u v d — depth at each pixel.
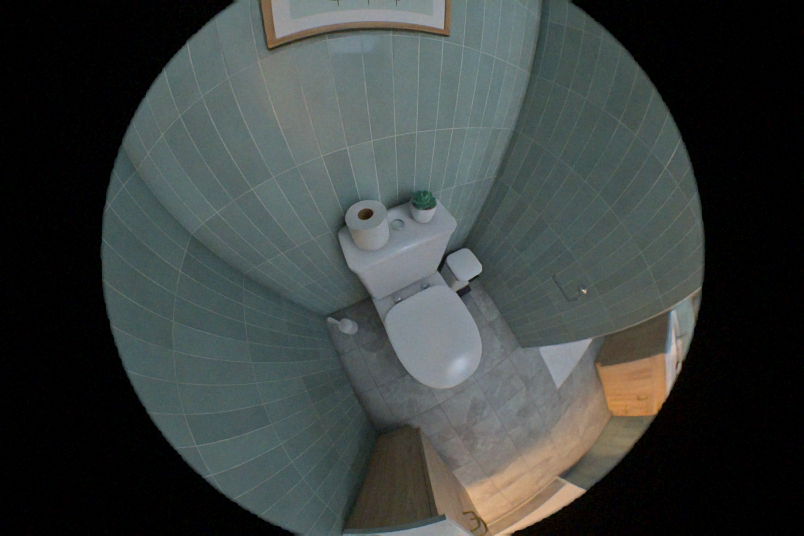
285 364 0.458
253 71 0.109
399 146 0.413
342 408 0.610
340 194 0.453
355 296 1.091
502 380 0.854
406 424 0.738
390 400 0.833
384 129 0.354
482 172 0.661
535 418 0.629
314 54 0.145
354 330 1.027
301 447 0.231
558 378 0.761
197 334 0.172
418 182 0.557
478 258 1.163
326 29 0.103
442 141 0.452
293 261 0.561
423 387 0.879
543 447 0.436
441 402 0.816
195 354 0.140
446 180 0.609
